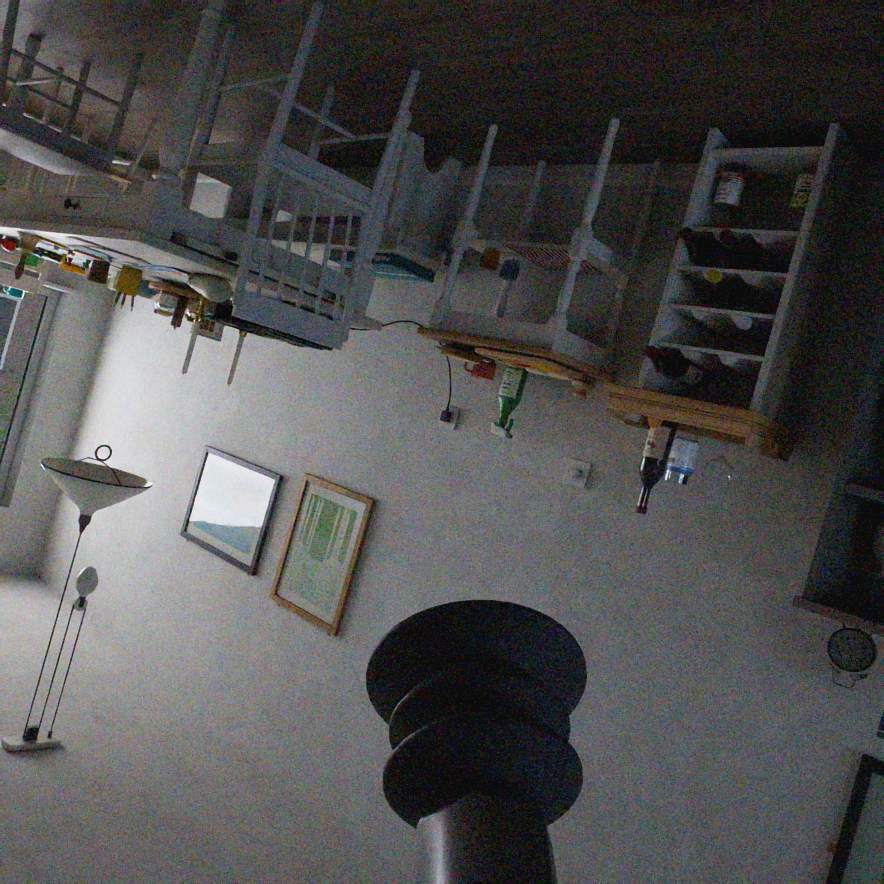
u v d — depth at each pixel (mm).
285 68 2775
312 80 2816
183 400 4310
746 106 2163
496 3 1992
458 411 3080
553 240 2950
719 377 2432
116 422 4717
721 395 2418
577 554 2659
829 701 2116
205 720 3654
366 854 2926
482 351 2609
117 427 4700
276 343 3886
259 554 3666
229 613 3747
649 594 2479
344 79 2729
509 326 2563
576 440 2739
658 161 2658
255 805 3052
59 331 4831
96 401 4915
